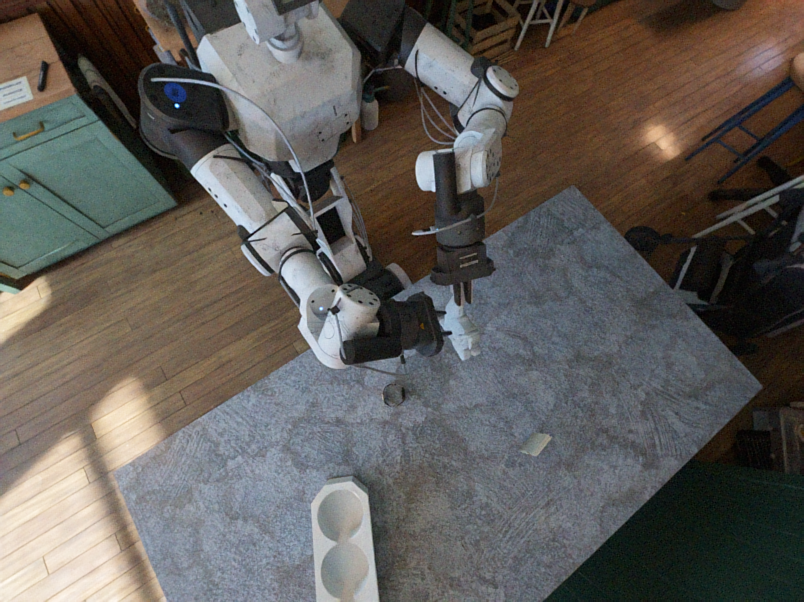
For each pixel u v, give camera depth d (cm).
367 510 80.1
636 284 111.6
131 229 188.8
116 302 175.7
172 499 86.5
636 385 101.2
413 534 86.7
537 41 251.2
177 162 188.2
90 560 141.4
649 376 102.3
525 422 96.5
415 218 199.6
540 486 91.5
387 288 162.6
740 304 137.4
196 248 187.1
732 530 105.0
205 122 55.3
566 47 250.8
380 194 203.5
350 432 93.5
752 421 172.5
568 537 88.1
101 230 173.3
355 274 123.8
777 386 178.8
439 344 61.6
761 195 183.6
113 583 139.4
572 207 119.6
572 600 118.2
